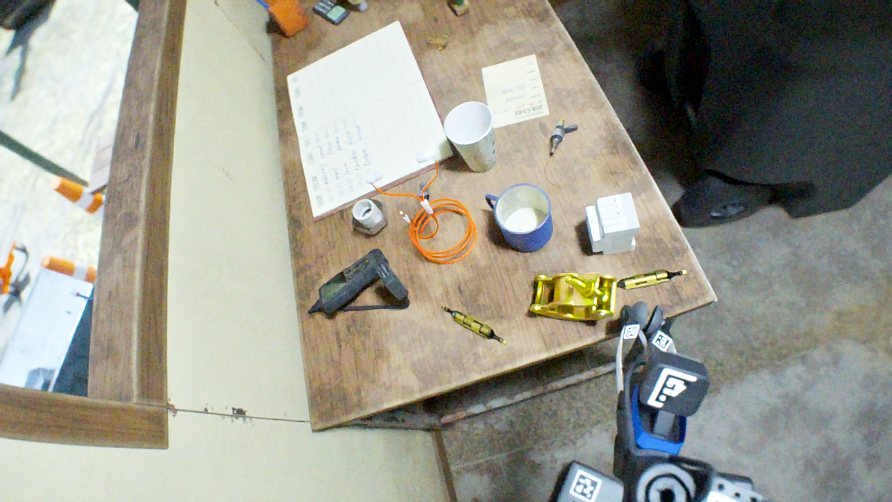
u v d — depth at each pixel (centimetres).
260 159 90.7
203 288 61.3
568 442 126.5
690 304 61.9
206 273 63.0
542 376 135.4
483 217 76.4
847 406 108.0
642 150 153.7
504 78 86.3
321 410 71.6
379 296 76.4
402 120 87.7
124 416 41.9
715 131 106.9
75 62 313.4
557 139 75.9
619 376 48.3
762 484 108.0
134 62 69.6
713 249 134.7
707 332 126.6
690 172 145.9
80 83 296.1
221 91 84.4
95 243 221.4
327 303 71.8
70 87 299.5
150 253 53.3
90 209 186.7
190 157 68.3
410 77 91.9
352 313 76.6
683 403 38.9
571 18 185.2
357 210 79.2
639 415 42.2
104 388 45.6
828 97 75.2
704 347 125.3
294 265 83.9
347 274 76.0
